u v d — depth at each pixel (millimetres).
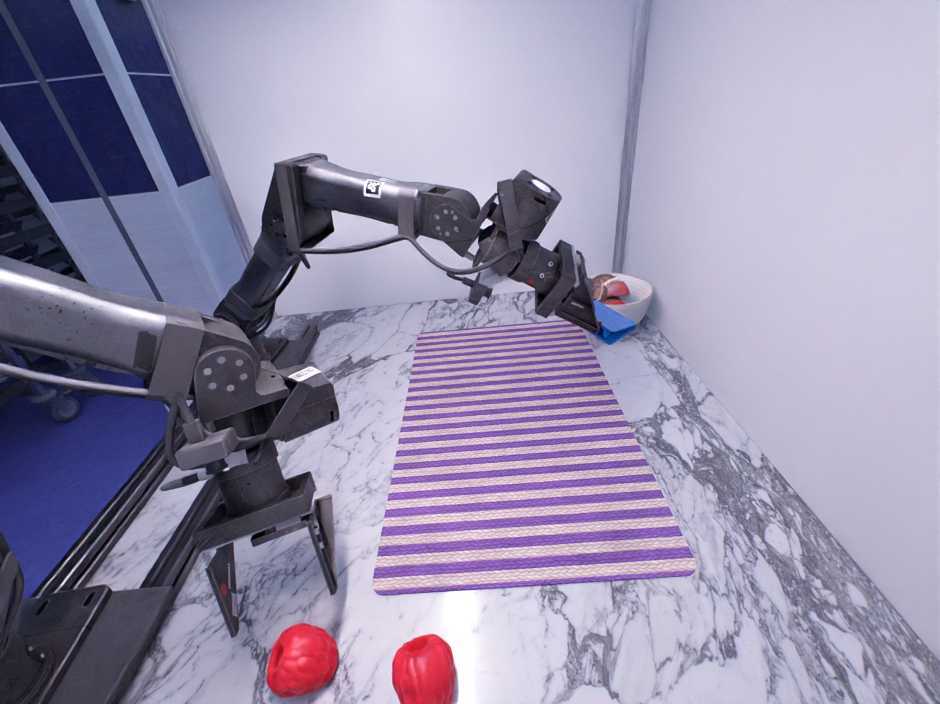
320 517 441
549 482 578
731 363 643
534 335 914
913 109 352
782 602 428
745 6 538
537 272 564
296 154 921
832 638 398
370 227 1011
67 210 1424
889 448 402
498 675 398
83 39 1186
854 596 426
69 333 294
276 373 418
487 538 516
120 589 507
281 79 848
